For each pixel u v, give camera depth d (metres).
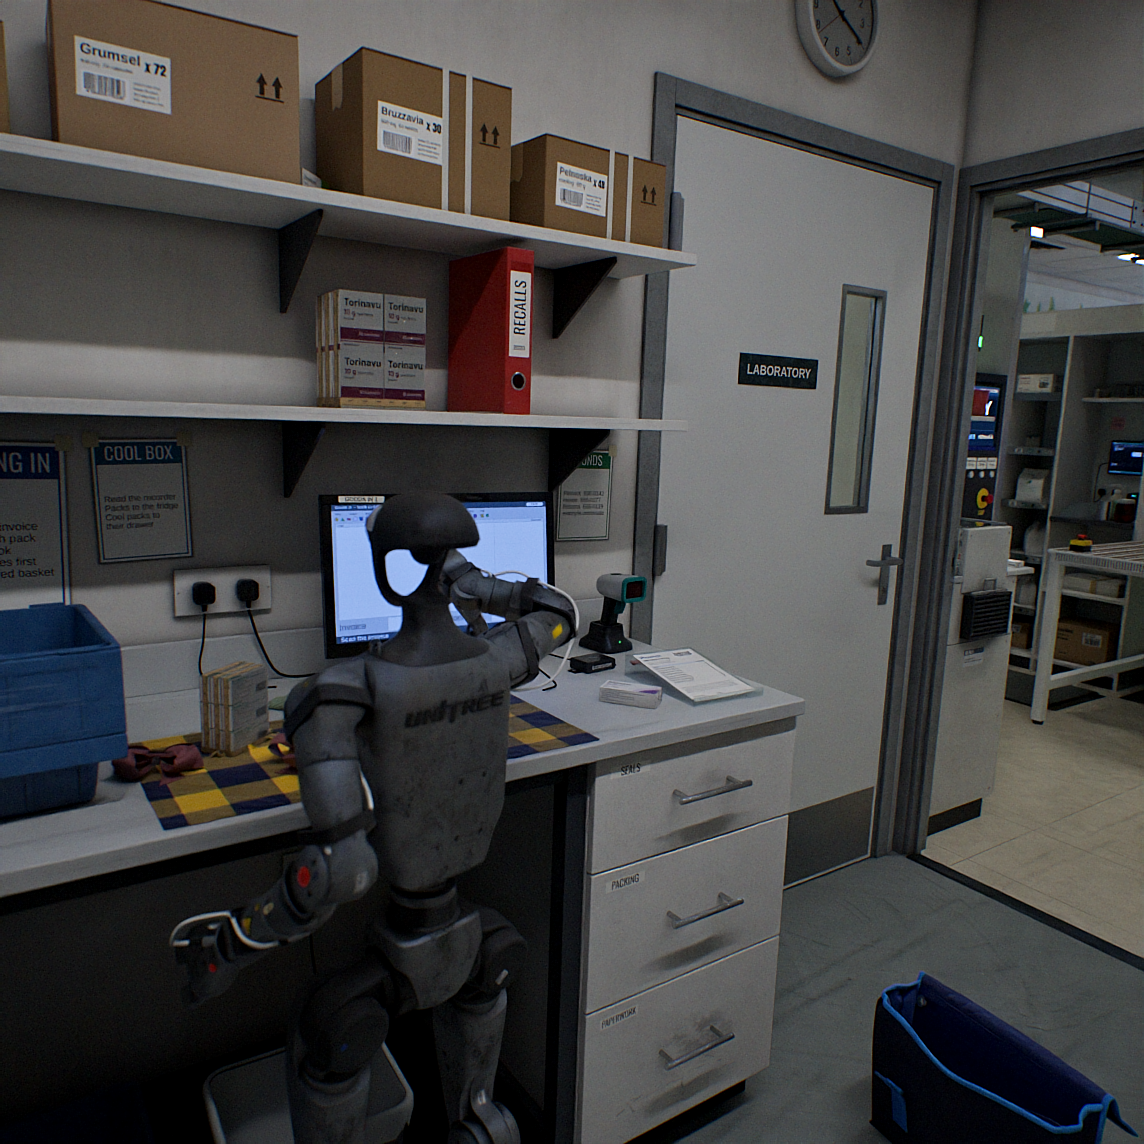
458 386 1.817
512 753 1.395
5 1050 1.599
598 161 1.723
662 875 1.606
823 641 2.697
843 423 3.136
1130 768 3.916
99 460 1.533
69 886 1.069
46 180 1.336
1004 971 2.406
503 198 1.617
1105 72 2.367
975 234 2.713
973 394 2.836
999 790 3.626
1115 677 5.061
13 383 1.449
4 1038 1.595
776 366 2.402
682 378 2.230
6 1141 1.438
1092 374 5.309
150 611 1.620
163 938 1.726
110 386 1.528
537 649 1.246
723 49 2.142
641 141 2.053
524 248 1.744
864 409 2.678
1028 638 5.623
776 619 2.564
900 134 2.537
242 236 1.608
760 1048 1.848
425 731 1.060
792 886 2.813
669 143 2.083
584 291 1.887
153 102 1.291
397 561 1.700
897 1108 1.774
